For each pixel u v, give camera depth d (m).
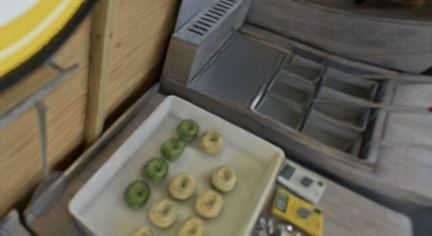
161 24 1.160
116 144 1.086
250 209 0.890
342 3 1.347
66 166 1.079
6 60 0.431
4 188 0.831
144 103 1.206
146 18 1.036
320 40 1.382
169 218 0.846
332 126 1.102
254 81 1.244
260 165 1.021
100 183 0.947
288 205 0.900
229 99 1.154
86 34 0.800
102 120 1.018
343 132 1.091
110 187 0.962
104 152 1.062
